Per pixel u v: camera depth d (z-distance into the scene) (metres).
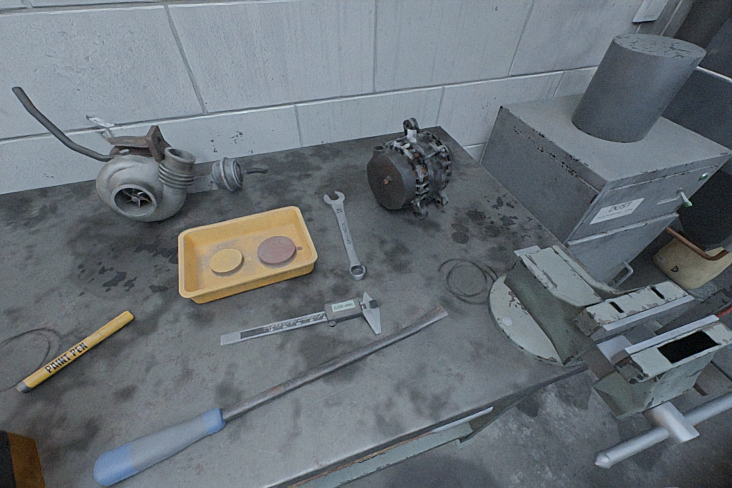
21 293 0.503
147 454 0.336
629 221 0.814
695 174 0.740
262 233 0.593
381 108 0.826
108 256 0.556
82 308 0.486
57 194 0.669
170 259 0.552
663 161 0.693
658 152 0.718
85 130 0.655
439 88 0.836
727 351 1.254
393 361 0.436
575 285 0.425
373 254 0.567
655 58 0.621
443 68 0.800
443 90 0.847
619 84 0.678
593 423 1.203
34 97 0.589
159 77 0.627
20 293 0.503
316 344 0.451
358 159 0.773
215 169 0.630
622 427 1.195
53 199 0.658
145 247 0.570
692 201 1.133
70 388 0.407
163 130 0.699
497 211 0.650
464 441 1.138
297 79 0.710
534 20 0.783
